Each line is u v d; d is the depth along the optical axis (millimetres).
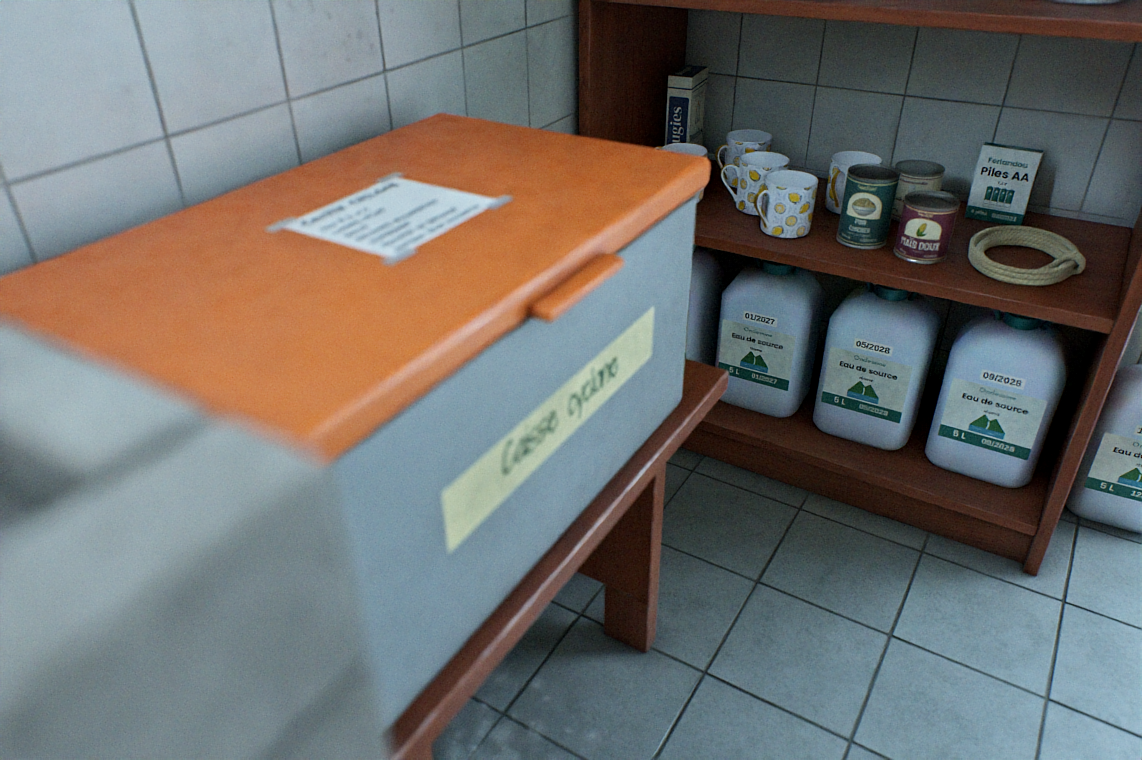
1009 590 1323
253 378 547
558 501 822
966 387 1338
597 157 909
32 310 630
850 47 1475
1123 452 1369
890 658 1217
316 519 212
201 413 234
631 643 1233
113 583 178
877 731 1120
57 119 723
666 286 906
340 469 535
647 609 1181
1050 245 1291
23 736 160
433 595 672
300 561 212
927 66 1426
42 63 702
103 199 774
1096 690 1171
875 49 1456
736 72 1600
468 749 1106
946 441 1398
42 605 173
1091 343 1468
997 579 1346
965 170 1468
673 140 1562
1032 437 1320
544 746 1107
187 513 196
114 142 769
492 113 1224
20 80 691
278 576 206
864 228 1309
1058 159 1389
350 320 610
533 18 1246
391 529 599
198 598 187
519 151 930
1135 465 1370
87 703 170
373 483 567
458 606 711
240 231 751
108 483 207
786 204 1332
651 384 946
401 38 1033
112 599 175
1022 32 1032
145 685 181
